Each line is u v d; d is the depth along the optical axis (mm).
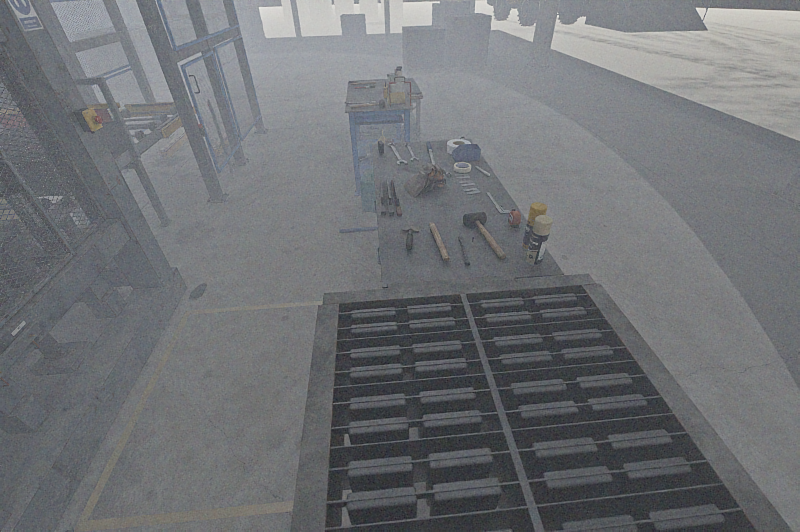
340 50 11591
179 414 1905
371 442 866
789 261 2792
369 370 968
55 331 2381
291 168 4370
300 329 2354
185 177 4238
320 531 683
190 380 2067
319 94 7169
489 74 8299
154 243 2336
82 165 1871
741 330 2267
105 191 1968
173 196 3865
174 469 1688
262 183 4064
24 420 1580
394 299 1178
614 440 806
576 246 3004
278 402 1949
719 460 766
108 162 1973
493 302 1159
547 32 8431
